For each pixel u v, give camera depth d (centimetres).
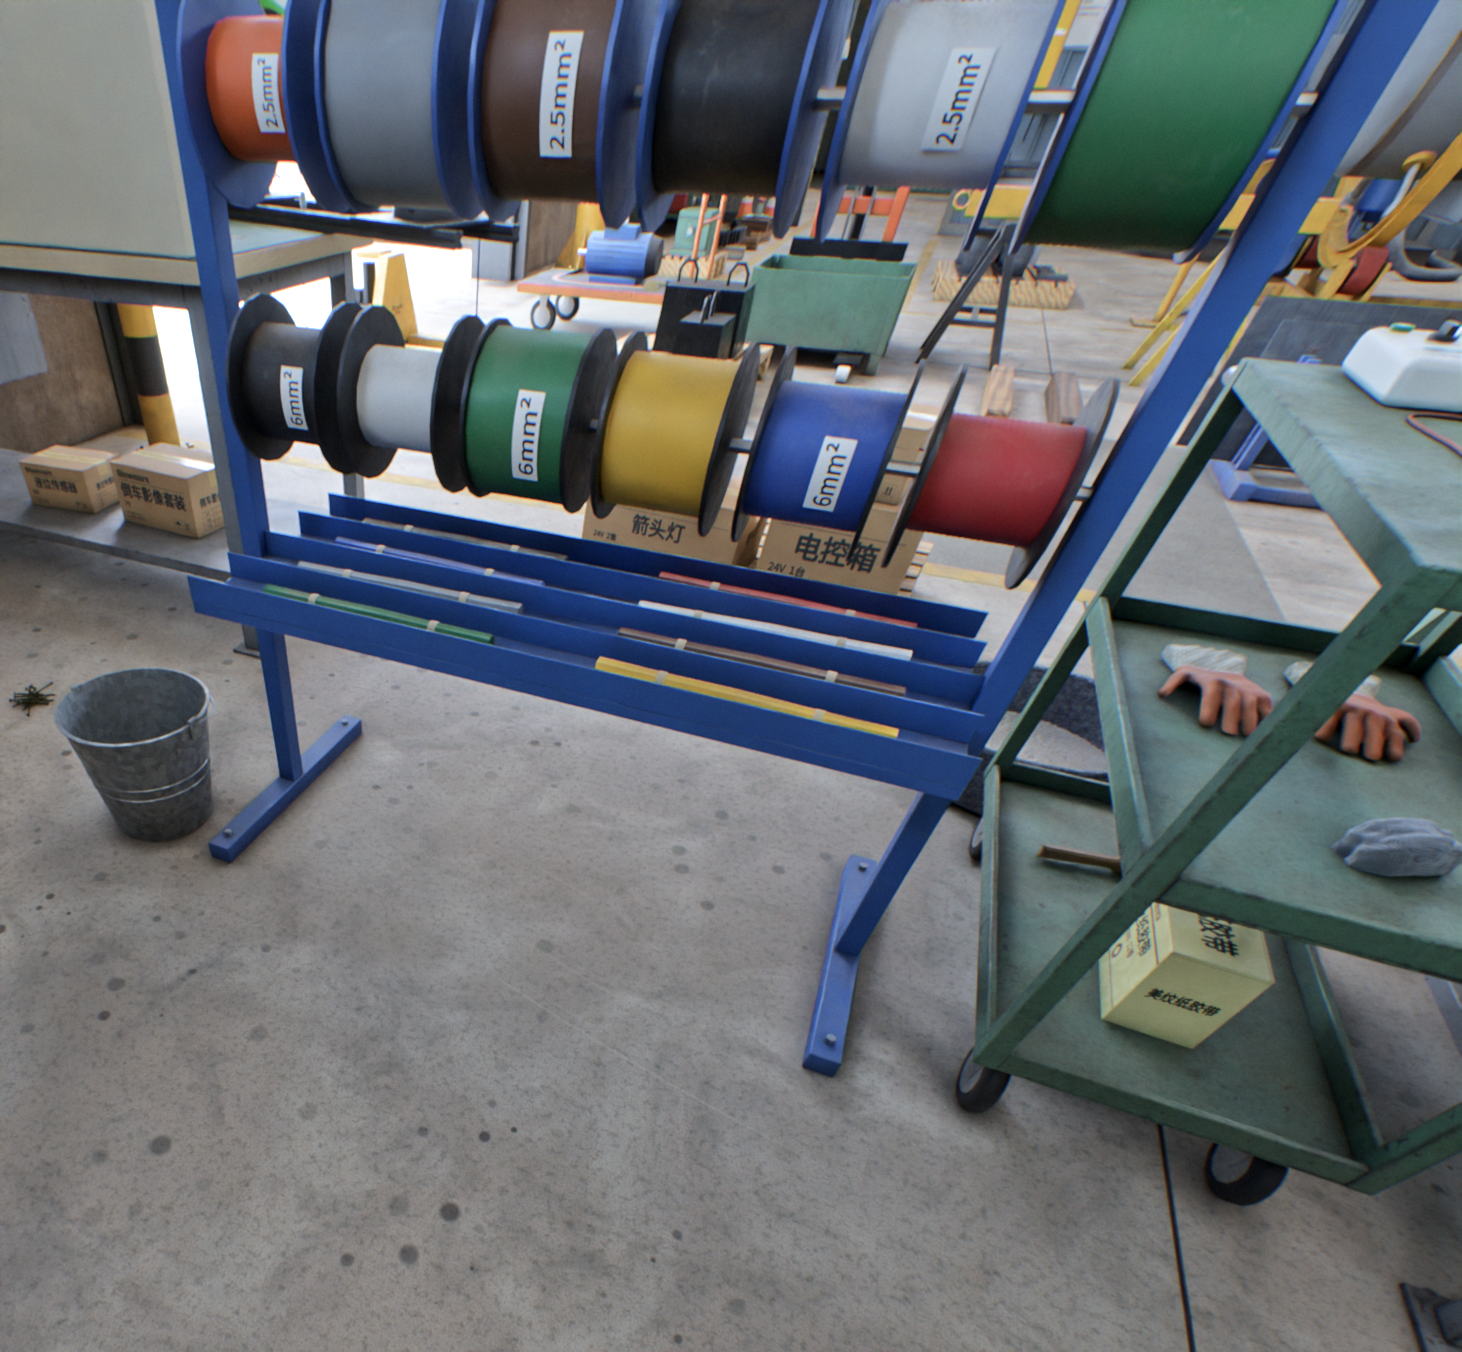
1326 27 59.4
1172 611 129.9
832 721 101.5
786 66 73.9
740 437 106.2
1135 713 113.4
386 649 119.2
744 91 75.9
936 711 101.3
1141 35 63.4
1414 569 62.5
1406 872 88.8
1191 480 117.7
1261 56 61.6
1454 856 88.1
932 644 115.5
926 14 70.8
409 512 148.0
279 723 167.1
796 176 82.2
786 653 114.9
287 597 126.3
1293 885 89.0
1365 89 64.4
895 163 76.5
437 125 85.3
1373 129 494.6
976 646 113.2
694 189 84.9
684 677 108.1
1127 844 91.8
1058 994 99.9
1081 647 137.2
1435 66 462.2
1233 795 77.5
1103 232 73.6
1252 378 104.5
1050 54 328.9
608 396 96.0
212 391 179.5
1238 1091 109.3
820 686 105.5
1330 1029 113.2
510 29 80.1
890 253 453.6
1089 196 70.8
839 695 105.2
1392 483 74.5
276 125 95.1
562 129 82.4
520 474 106.5
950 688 108.6
